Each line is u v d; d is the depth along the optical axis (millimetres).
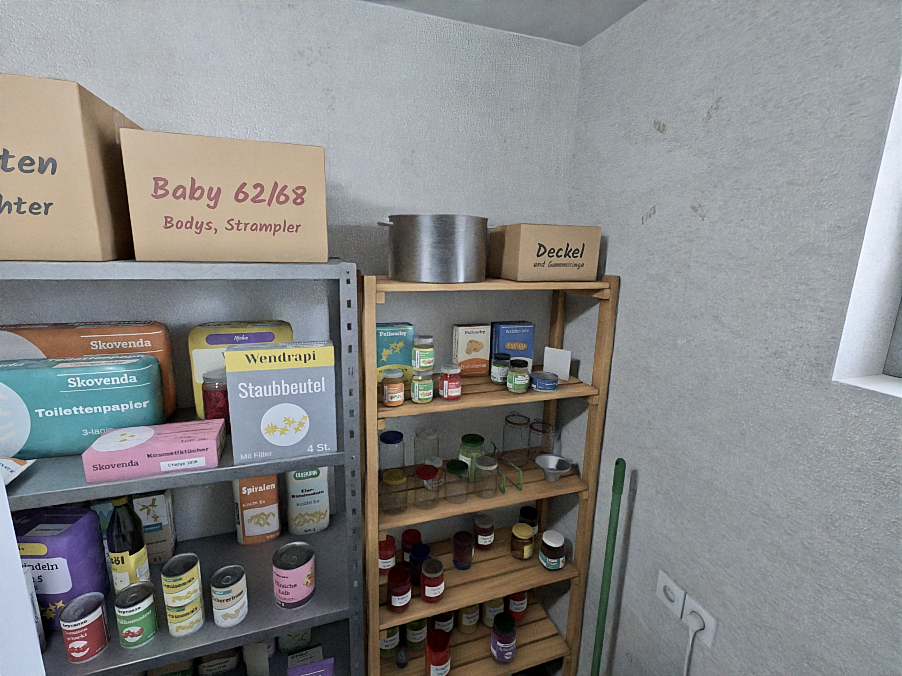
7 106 675
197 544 1244
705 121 959
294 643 1362
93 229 742
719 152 931
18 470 815
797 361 803
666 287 1082
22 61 938
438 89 1239
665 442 1108
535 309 1502
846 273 725
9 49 927
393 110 1211
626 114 1185
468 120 1286
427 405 1122
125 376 906
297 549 1075
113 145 819
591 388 1292
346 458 953
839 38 719
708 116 952
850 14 703
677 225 1042
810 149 767
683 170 1019
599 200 1307
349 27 1132
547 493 1308
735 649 949
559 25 1229
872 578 710
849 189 715
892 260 736
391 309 1330
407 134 1237
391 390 1091
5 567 239
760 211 854
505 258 1234
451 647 1504
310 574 1045
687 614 1053
